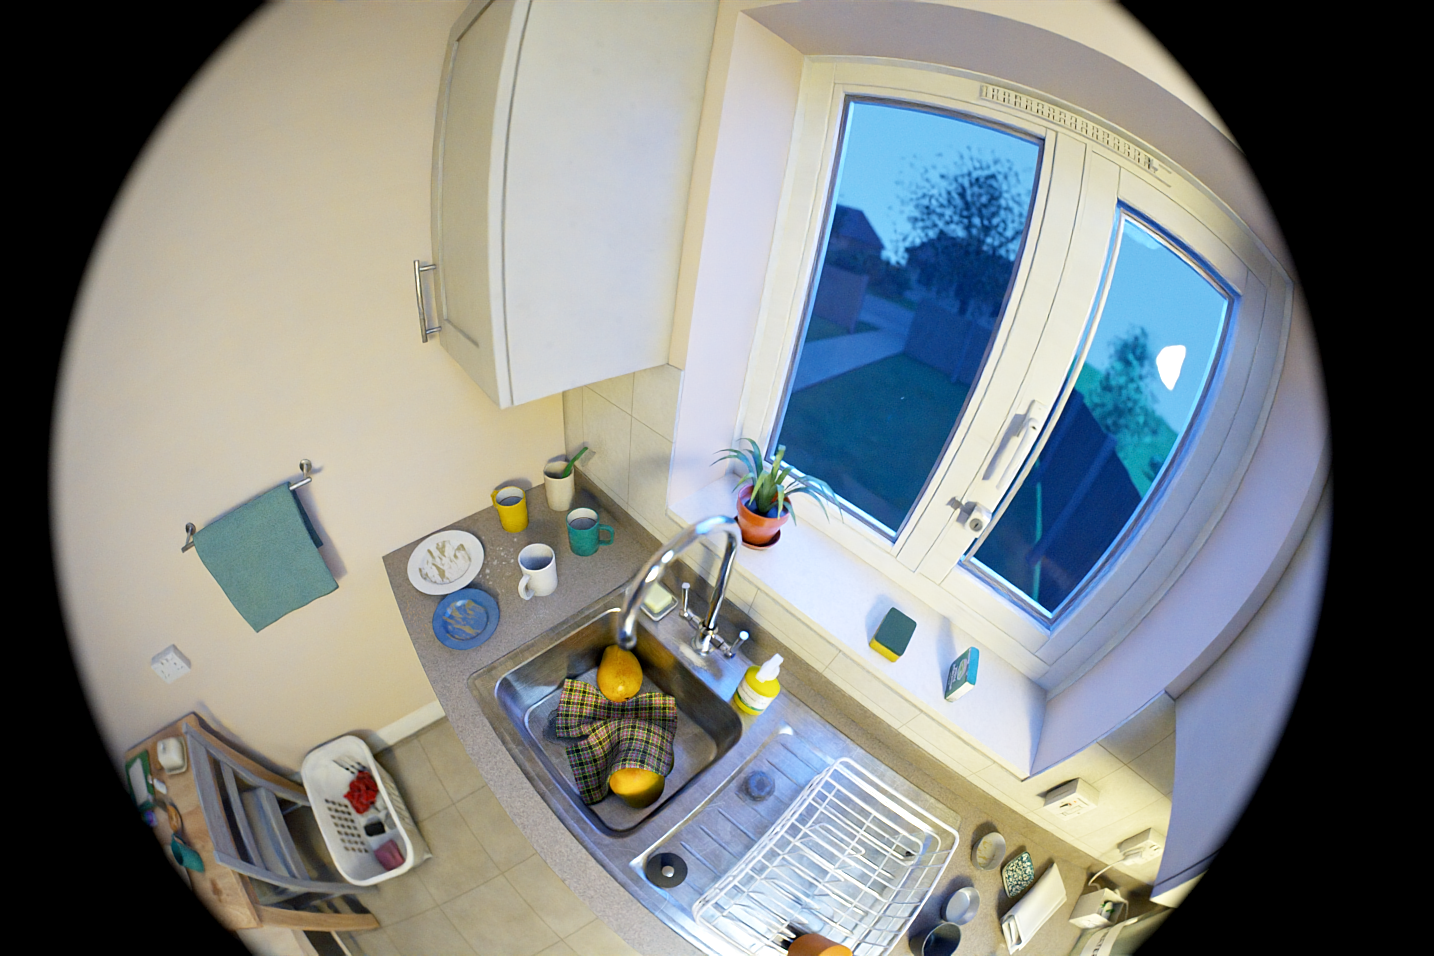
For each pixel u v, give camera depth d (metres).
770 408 0.857
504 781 0.506
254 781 0.413
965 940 0.234
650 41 0.298
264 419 0.457
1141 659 0.291
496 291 0.410
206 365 0.301
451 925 0.565
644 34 0.286
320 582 0.618
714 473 0.952
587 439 1.016
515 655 0.707
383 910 0.487
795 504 0.900
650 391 0.757
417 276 0.550
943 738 0.525
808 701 0.712
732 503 0.915
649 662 0.867
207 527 0.356
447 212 0.470
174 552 0.306
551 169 0.358
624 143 0.395
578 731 0.741
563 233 0.425
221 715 0.424
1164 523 0.308
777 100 0.447
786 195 0.596
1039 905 0.210
